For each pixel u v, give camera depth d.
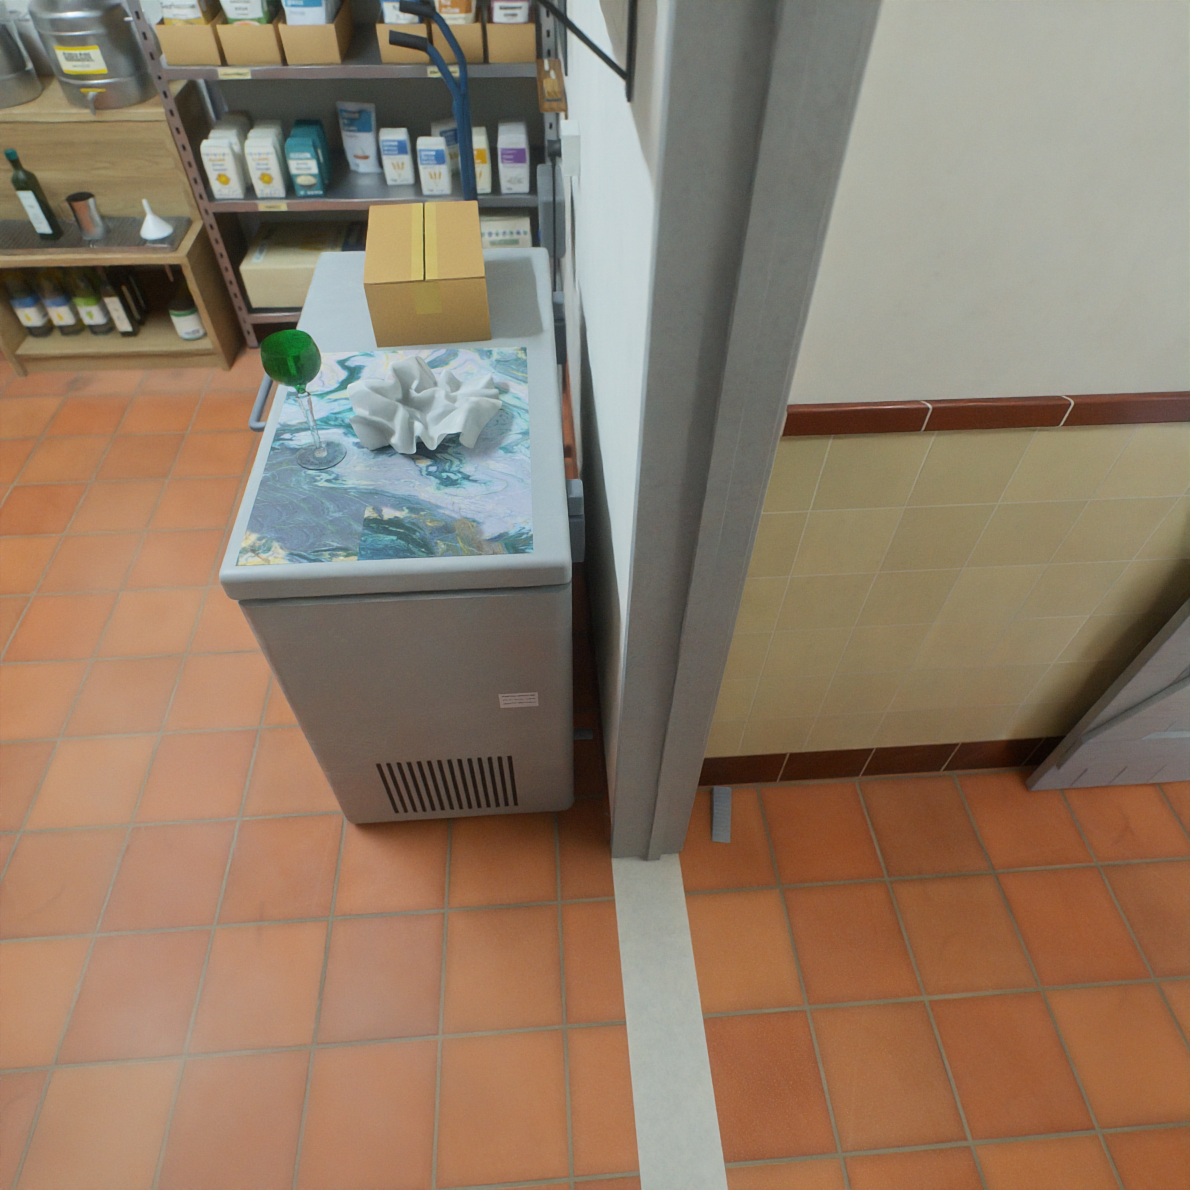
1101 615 1.486
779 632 1.452
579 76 1.612
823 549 1.290
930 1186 1.391
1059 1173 1.406
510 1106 1.461
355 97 2.848
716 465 0.911
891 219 0.896
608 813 1.732
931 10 0.748
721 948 1.647
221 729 1.970
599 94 1.203
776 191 0.683
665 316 0.778
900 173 0.859
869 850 1.789
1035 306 0.994
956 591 1.399
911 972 1.621
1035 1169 1.409
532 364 1.516
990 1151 1.426
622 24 0.879
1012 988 1.604
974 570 1.359
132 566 2.321
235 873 1.735
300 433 1.369
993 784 1.900
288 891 1.711
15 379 2.918
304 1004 1.567
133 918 1.670
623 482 1.119
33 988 1.580
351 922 1.671
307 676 1.346
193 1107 1.453
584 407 1.990
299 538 1.204
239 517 1.235
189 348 2.907
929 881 1.745
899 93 0.799
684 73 0.621
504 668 1.371
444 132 2.717
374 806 1.717
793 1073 1.501
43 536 2.396
